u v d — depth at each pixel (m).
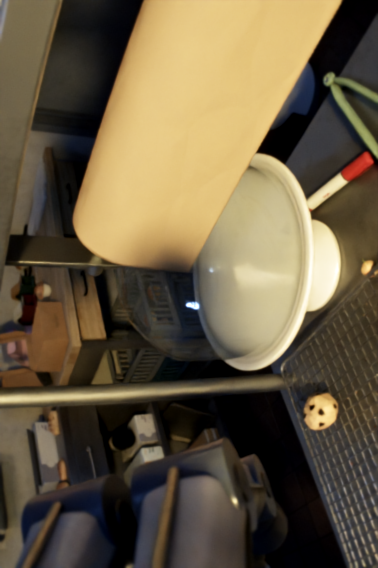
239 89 0.314
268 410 2.349
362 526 0.611
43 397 0.593
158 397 0.662
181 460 0.088
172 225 0.399
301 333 0.744
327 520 1.946
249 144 0.351
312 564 2.004
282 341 0.594
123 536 0.088
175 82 0.307
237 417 2.585
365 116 0.632
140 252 0.415
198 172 0.362
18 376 2.341
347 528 0.635
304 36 0.292
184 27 0.283
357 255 0.646
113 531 0.085
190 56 0.294
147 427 2.298
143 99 0.322
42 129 2.575
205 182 0.371
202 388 0.688
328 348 0.665
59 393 0.603
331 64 1.993
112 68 2.537
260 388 0.731
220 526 0.073
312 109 2.086
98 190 0.384
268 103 0.327
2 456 2.281
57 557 0.075
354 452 0.613
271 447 2.316
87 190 0.397
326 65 2.021
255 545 0.124
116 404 2.291
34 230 2.742
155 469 0.088
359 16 1.836
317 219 0.718
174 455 0.091
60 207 2.440
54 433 2.119
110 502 0.089
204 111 0.323
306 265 0.559
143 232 0.399
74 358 2.013
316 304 0.701
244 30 0.282
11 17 0.230
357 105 0.644
